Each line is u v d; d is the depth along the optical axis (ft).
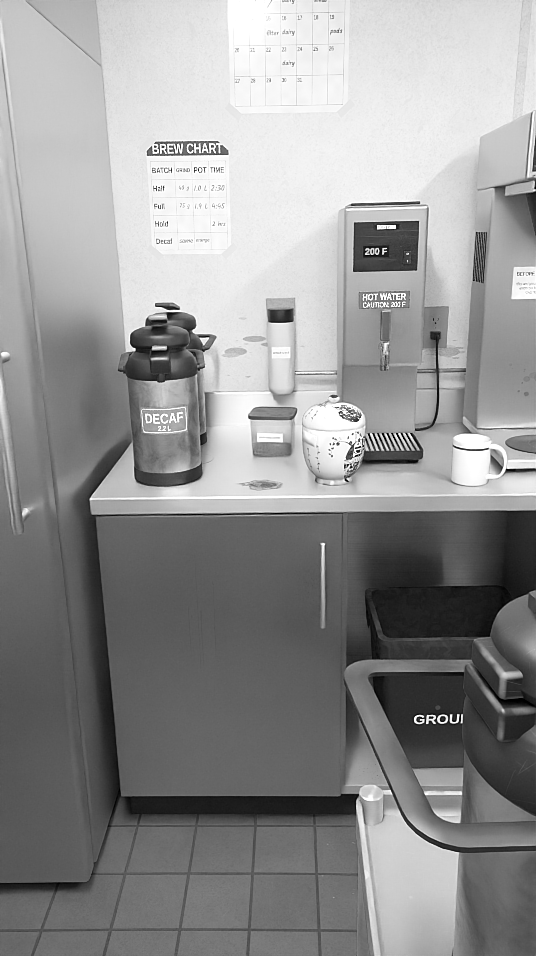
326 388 7.287
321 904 5.708
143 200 6.815
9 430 4.517
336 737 6.030
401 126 6.579
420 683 6.106
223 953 5.350
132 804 6.582
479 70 6.437
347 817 6.524
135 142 6.673
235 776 6.168
